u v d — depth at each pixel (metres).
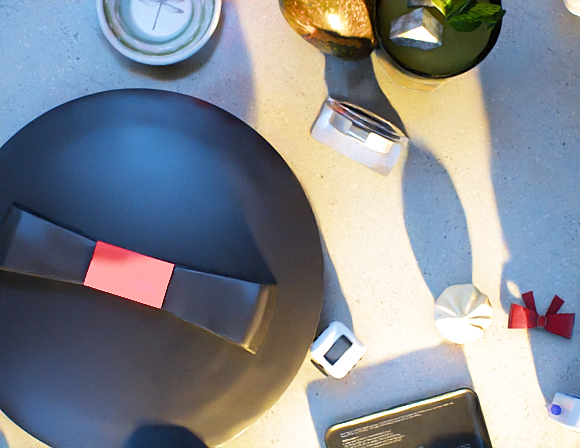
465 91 0.957
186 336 0.891
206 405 0.895
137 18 0.952
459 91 0.957
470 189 0.952
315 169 0.953
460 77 0.958
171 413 0.894
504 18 0.961
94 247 0.873
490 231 0.950
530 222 0.950
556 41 0.960
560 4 0.961
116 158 0.903
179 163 0.903
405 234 0.950
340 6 0.886
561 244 0.949
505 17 0.961
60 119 0.914
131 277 0.871
